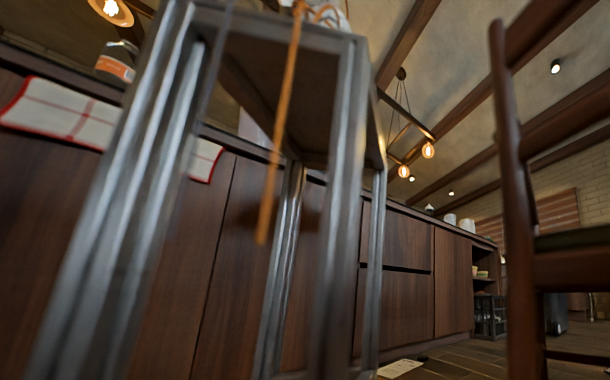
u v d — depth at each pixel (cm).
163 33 27.5
